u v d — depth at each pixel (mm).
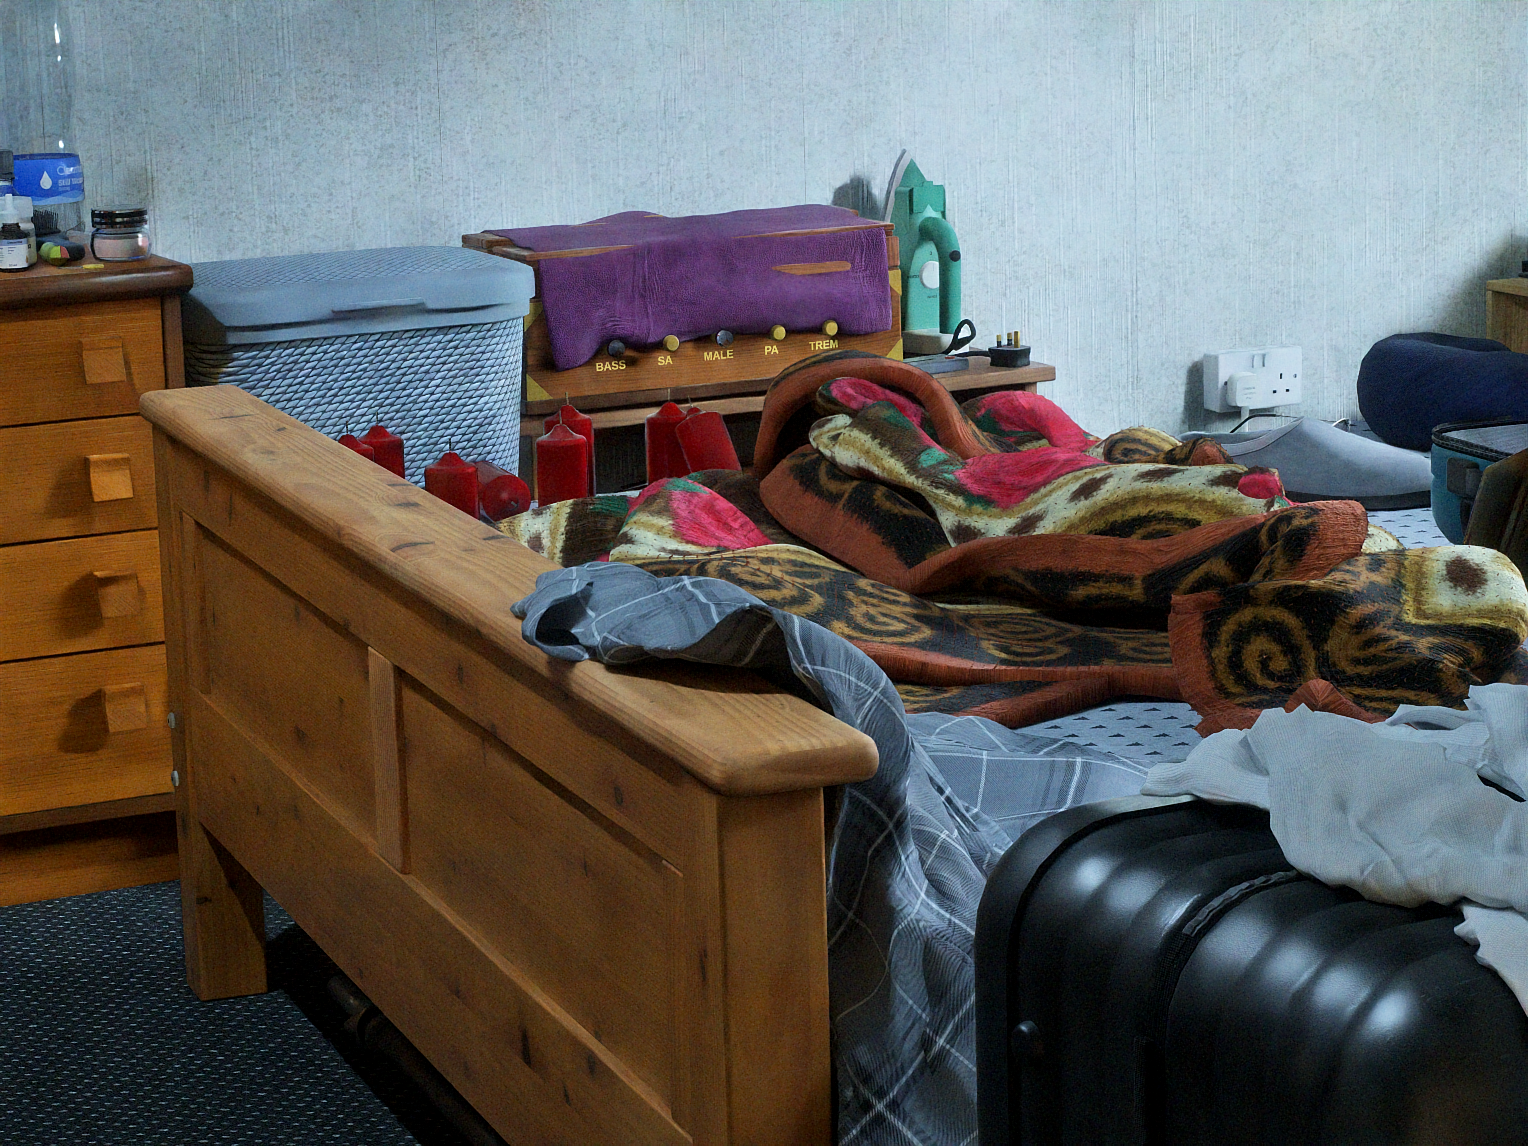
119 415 4098
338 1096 3501
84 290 4027
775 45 5121
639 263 4727
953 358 5004
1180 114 5422
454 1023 2914
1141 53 5376
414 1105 3470
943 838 2391
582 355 4700
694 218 4807
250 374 4185
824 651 2364
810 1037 2322
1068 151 5351
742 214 4965
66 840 4170
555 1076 2673
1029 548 3074
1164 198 5434
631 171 5058
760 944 2299
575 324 4690
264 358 4185
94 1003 3799
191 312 4165
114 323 4065
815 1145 2337
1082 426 5423
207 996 3789
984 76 5271
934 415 3458
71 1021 3744
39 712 4101
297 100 4836
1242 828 1627
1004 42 5276
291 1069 3580
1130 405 5467
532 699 2634
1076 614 3096
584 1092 2611
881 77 5200
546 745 2613
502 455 4341
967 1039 2344
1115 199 5398
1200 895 1555
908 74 5218
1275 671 2754
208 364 4189
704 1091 2348
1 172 4132
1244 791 1633
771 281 4813
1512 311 5697
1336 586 2765
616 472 5123
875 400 3424
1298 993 1470
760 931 2297
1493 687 1698
